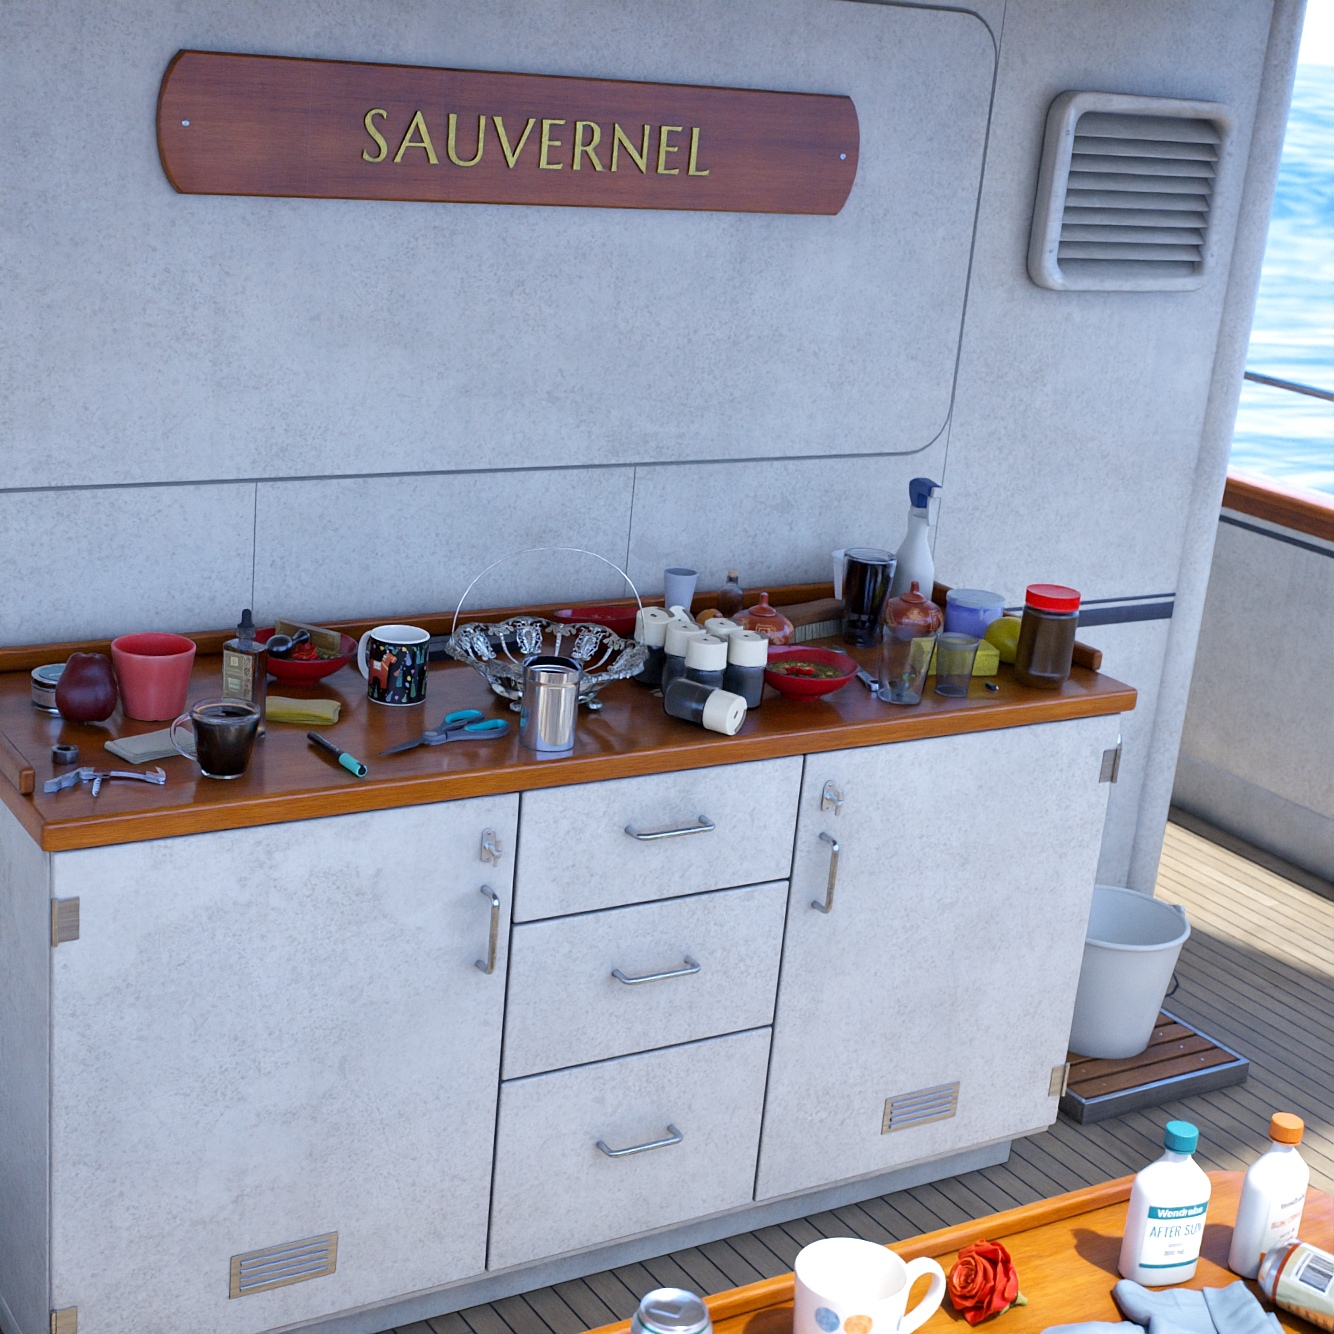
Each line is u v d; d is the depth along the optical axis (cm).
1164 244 385.8
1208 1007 436.4
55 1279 266.6
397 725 289.0
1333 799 507.4
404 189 304.4
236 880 262.8
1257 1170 203.8
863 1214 348.9
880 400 363.7
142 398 295.1
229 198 292.9
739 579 360.2
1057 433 388.5
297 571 316.3
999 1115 352.2
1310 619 508.4
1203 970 453.7
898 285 358.3
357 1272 291.4
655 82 320.9
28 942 261.2
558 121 313.4
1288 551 512.3
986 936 337.3
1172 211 384.3
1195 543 414.6
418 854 275.8
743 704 297.6
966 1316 195.0
